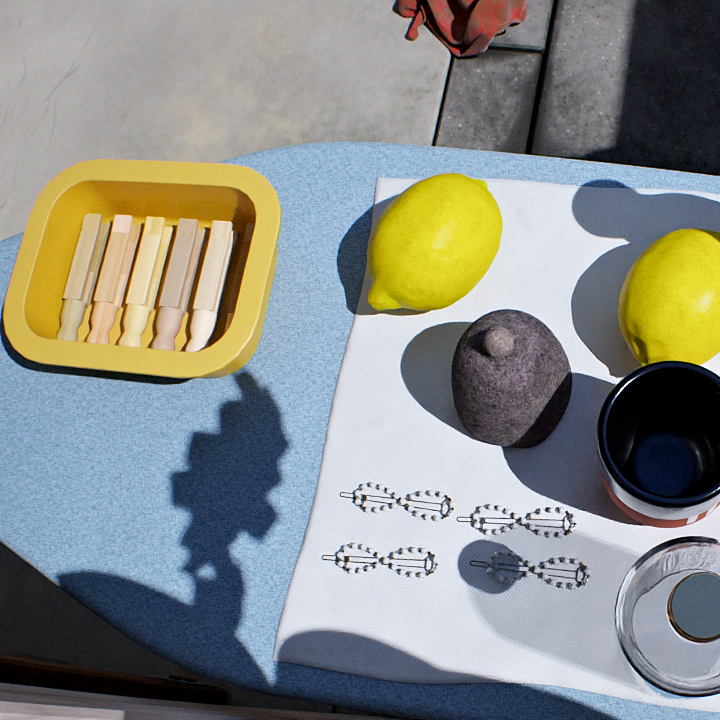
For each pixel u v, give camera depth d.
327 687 0.674
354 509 0.697
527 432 0.681
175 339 0.716
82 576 0.687
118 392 0.713
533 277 0.729
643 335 0.665
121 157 1.714
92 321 0.703
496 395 0.637
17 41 1.771
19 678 0.936
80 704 0.484
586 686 0.675
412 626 0.682
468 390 0.643
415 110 1.726
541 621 0.683
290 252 0.734
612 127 1.720
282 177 0.746
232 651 0.678
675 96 1.732
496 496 0.699
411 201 0.667
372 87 1.736
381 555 0.685
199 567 0.689
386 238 0.666
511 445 0.697
